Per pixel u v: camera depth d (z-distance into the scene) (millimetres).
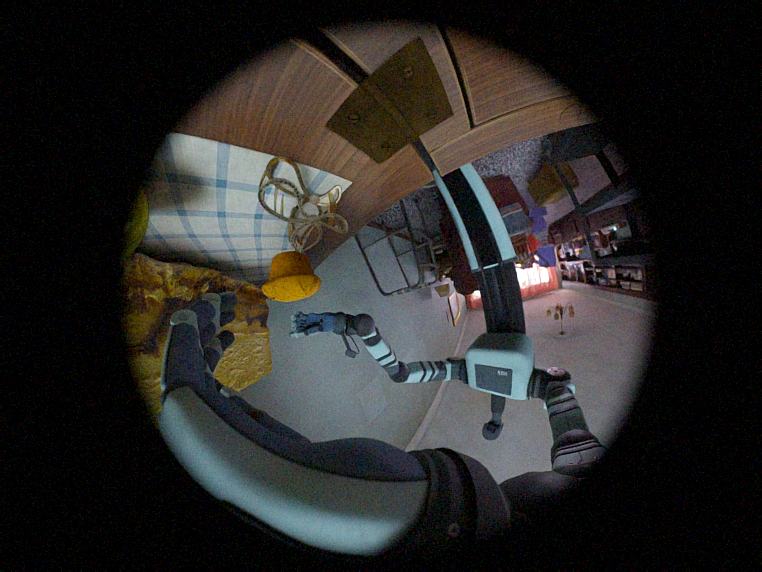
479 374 398
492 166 721
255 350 115
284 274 129
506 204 801
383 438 798
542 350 1476
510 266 405
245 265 124
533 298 3875
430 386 1586
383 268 1366
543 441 393
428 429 1157
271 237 104
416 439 1038
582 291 1970
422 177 90
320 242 155
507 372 308
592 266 1418
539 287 3665
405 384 1202
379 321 1145
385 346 426
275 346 515
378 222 1432
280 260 133
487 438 325
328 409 605
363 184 86
